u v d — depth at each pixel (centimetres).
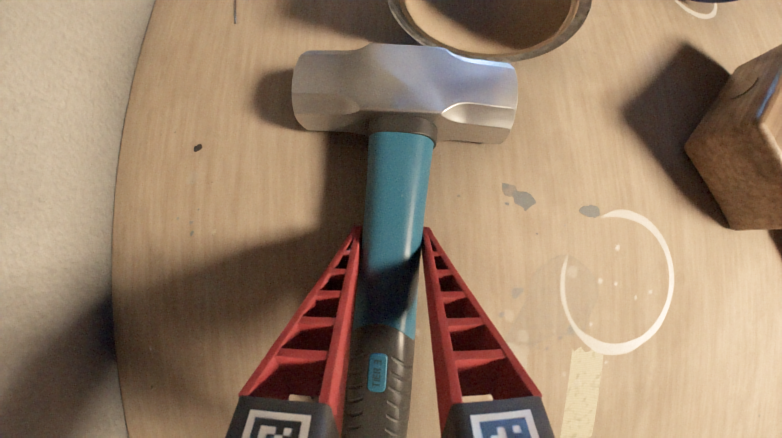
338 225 16.3
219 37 17.8
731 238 15.8
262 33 17.7
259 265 16.1
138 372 15.5
